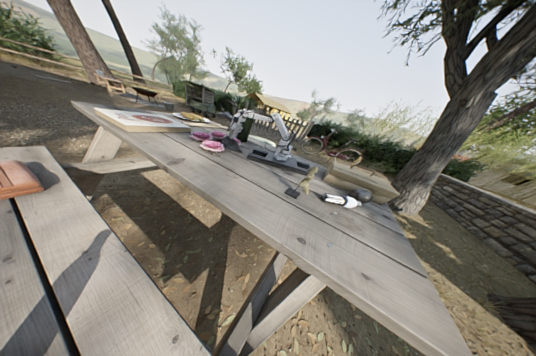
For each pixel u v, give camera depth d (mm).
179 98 7804
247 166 504
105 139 674
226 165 463
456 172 3606
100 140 663
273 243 256
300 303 289
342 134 4479
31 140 1184
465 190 2554
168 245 731
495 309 939
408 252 316
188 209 981
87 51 4255
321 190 494
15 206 402
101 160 718
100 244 365
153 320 275
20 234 338
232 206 292
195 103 4691
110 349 235
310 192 455
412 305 207
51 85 2961
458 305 836
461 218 2286
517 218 1749
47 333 232
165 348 250
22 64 4168
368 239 318
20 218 379
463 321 802
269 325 308
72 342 240
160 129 569
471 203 2323
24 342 220
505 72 1159
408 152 3792
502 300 965
